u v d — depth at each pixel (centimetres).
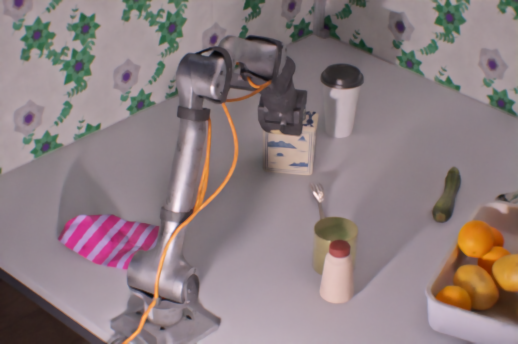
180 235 217.1
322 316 230.3
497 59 289.3
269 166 269.2
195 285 217.5
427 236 251.9
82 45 269.0
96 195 261.3
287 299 234.2
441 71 302.3
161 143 278.9
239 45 218.3
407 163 274.4
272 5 309.0
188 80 211.3
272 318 229.5
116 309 230.6
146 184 265.2
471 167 273.6
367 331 227.1
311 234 251.6
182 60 212.2
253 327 227.3
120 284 236.8
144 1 277.1
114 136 281.0
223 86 212.3
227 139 281.0
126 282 237.3
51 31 261.2
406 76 307.3
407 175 270.4
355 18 315.3
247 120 288.1
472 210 259.9
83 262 242.2
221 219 255.2
